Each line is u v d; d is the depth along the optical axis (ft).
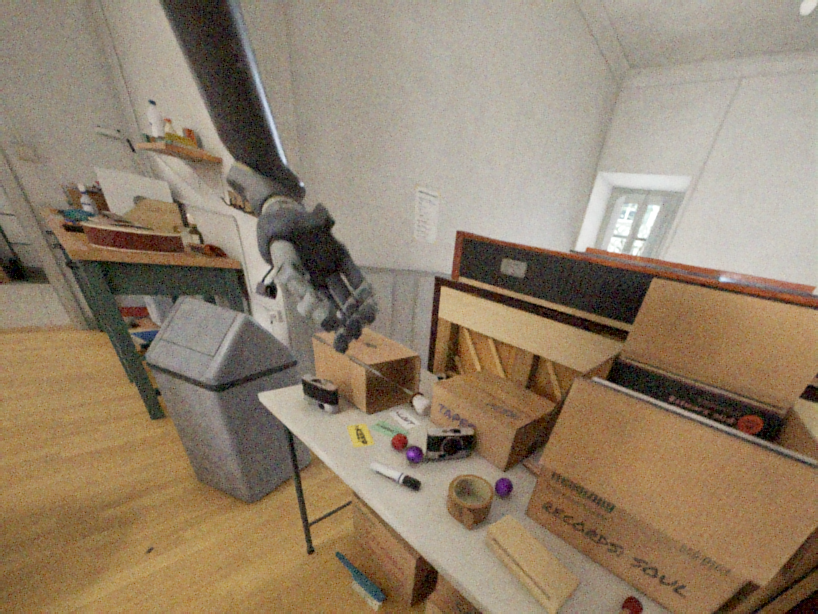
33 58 6.362
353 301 1.409
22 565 3.372
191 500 4.445
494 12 5.844
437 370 4.153
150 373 7.127
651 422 1.413
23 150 6.651
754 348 1.927
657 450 1.414
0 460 4.448
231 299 5.887
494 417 2.394
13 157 6.648
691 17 7.451
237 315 3.622
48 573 3.351
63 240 4.553
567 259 2.595
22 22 6.130
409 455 2.327
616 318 2.503
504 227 8.788
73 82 6.803
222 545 3.960
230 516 4.336
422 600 3.816
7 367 6.358
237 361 3.661
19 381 6.042
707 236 10.085
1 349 6.881
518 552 1.676
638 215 12.115
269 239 1.218
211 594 3.458
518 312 3.116
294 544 4.148
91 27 6.692
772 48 7.860
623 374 2.253
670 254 10.831
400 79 5.103
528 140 8.022
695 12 7.295
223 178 5.157
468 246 3.159
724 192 9.526
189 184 5.810
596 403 1.537
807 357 1.800
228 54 1.053
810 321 1.754
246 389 3.880
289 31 3.898
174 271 5.168
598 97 9.573
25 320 8.263
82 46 6.706
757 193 9.108
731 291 2.019
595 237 13.213
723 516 1.306
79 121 7.058
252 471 4.344
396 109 5.254
